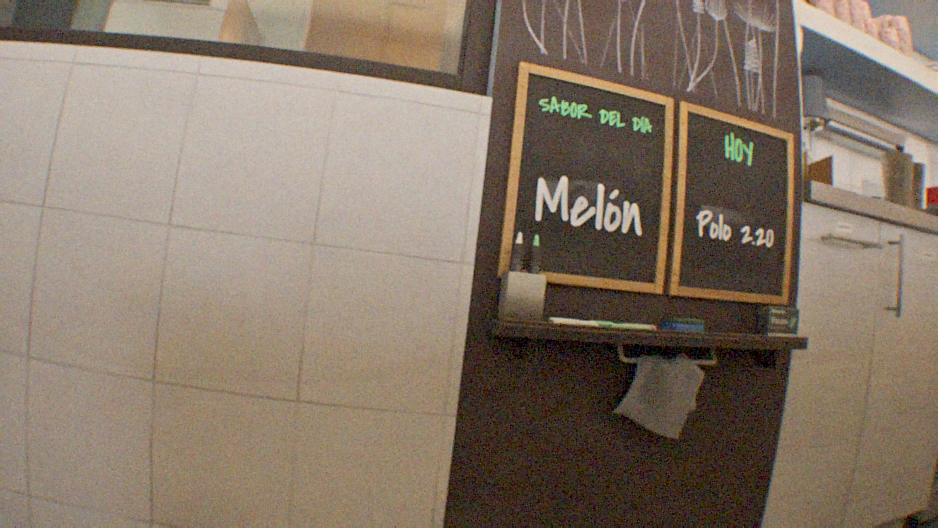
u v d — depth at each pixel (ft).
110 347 2.192
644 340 2.513
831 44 4.358
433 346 2.517
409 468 2.453
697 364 2.832
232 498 2.262
